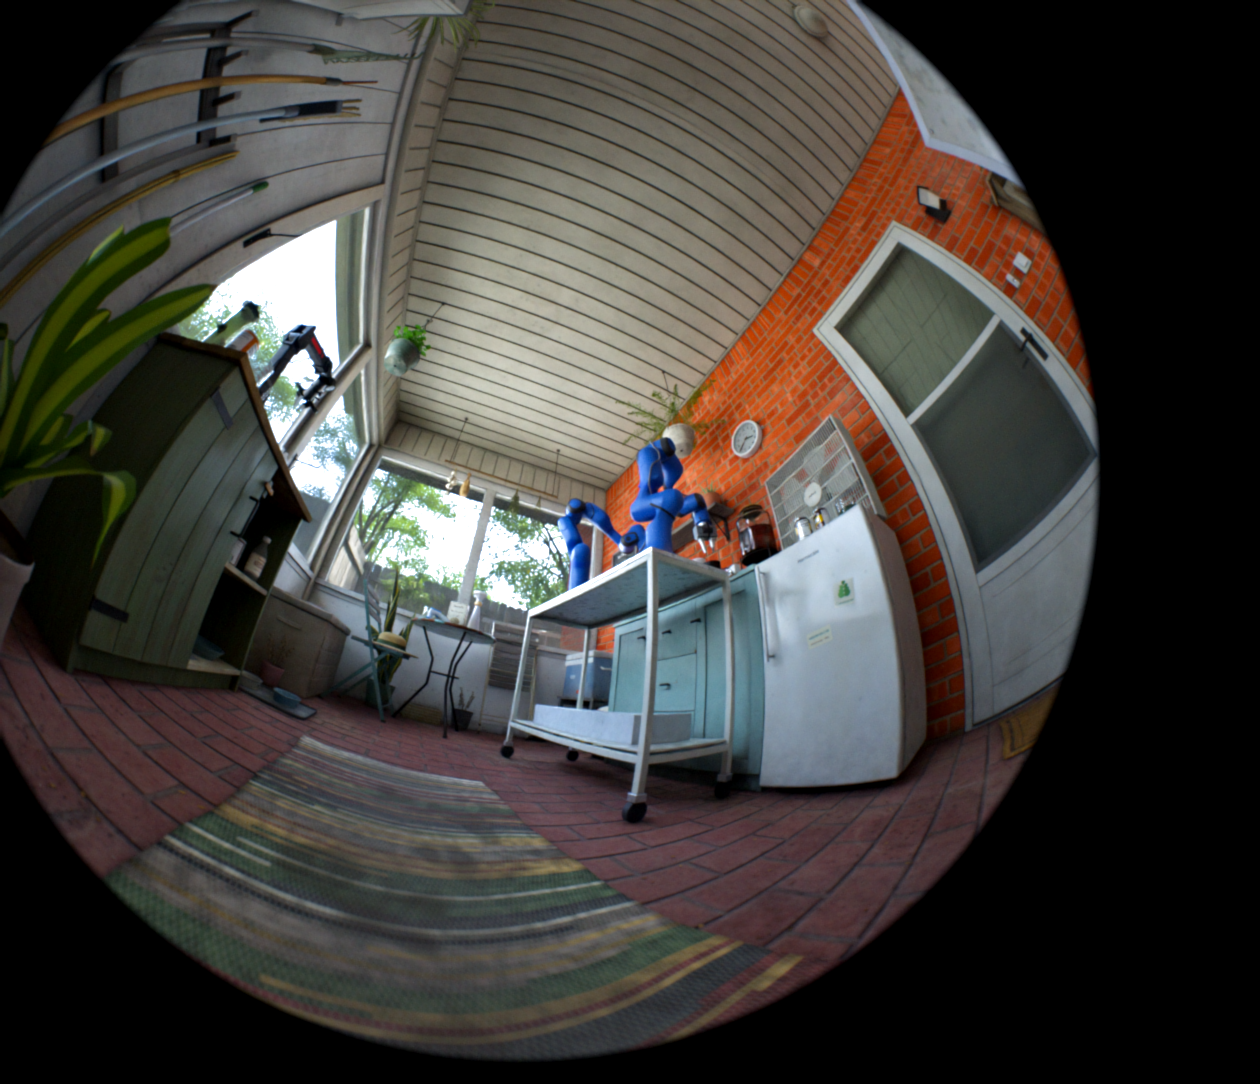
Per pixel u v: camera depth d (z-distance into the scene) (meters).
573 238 1.812
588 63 0.836
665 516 1.294
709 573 1.052
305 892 0.104
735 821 0.404
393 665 2.075
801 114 0.628
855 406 1.031
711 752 0.679
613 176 1.425
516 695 1.522
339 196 1.019
